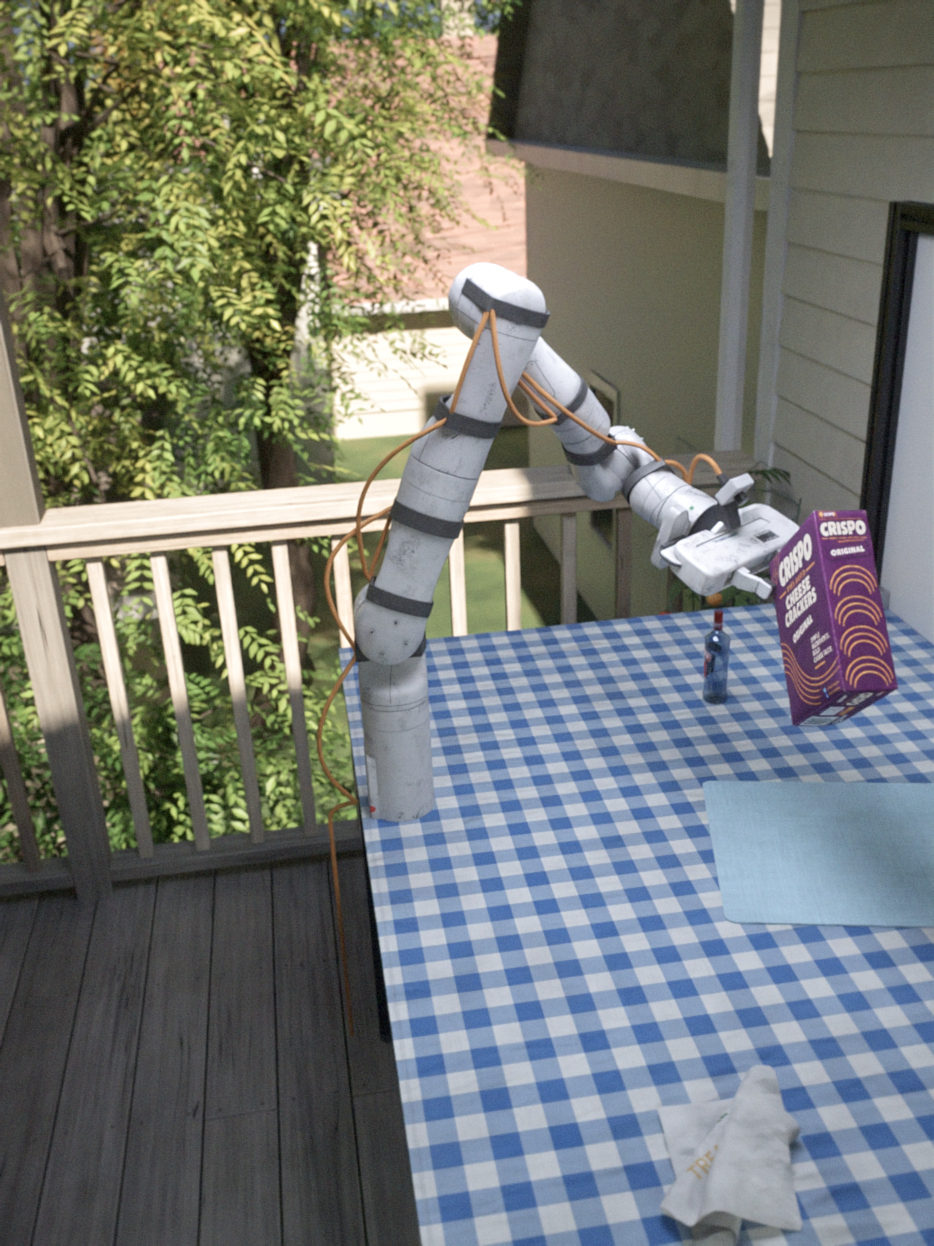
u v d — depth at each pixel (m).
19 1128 2.316
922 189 2.101
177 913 2.918
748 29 2.597
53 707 2.759
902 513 2.139
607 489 1.596
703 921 1.412
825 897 1.441
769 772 1.713
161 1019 2.580
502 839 1.584
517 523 2.806
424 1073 1.209
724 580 1.451
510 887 1.487
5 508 2.558
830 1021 1.254
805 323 2.627
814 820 1.592
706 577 1.431
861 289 2.361
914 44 2.079
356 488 2.742
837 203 2.430
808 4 2.445
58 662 2.718
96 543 2.623
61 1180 2.199
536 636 2.174
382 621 1.494
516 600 2.885
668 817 1.617
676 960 1.351
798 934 1.384
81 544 2.618
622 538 2.868
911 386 2.063
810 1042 1.228
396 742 1.581
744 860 1.516
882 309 2.057
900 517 2.147
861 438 2.413
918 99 2.089
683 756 1.763
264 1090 2.383
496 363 1.356
